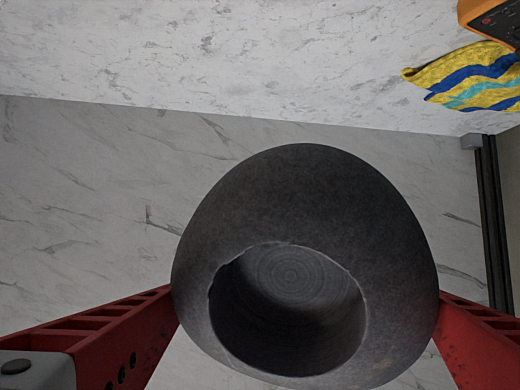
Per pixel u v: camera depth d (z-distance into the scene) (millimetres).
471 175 883
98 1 474
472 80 609
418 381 773
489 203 847
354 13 493
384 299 109
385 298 109
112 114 740
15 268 661
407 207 114
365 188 107
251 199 108
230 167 770
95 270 686
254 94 703
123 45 561
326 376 119
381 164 840
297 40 548
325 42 552
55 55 586
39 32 532
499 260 825
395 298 110
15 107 706
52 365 74
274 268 131
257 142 790
